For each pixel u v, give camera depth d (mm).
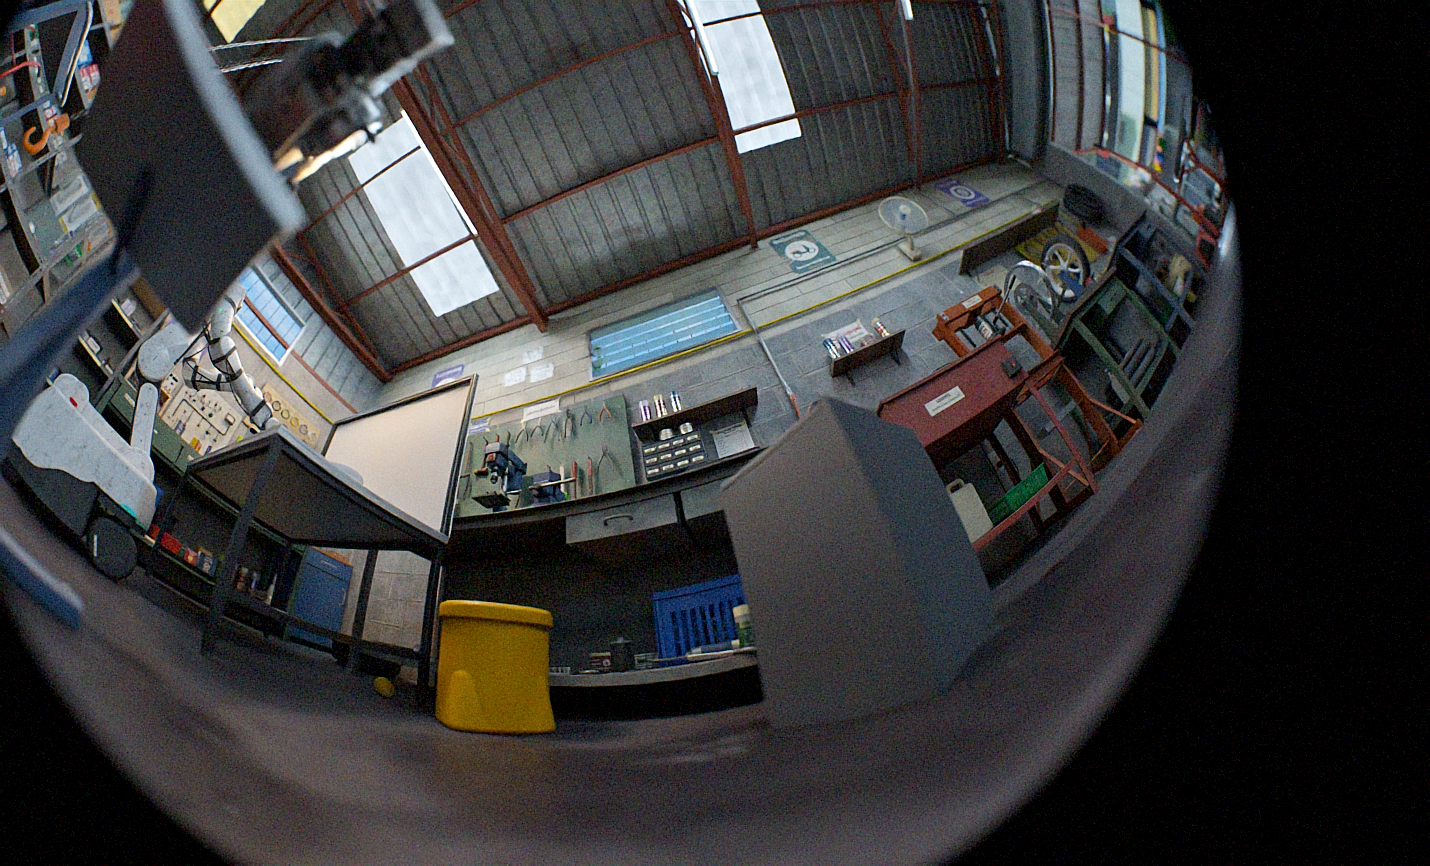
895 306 2066
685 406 2297
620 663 912
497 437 2622
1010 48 1542
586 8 2375
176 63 145
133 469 456
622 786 235
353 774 147
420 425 1913
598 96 2766
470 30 2454
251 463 940
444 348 3964
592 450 2287
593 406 2560
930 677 202
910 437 728
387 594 1926
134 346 1109
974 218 2176
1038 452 761
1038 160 1911
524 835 106
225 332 952
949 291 1890
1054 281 1206
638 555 1424
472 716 542
